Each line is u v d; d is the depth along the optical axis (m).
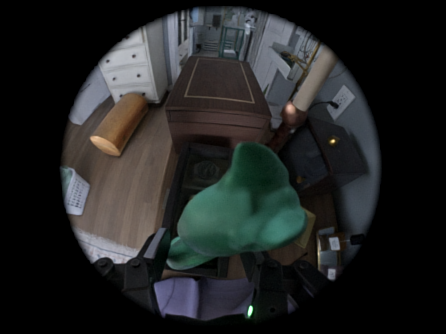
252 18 1.615
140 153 1.262
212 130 0.255
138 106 1.238
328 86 0.360
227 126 0.246
